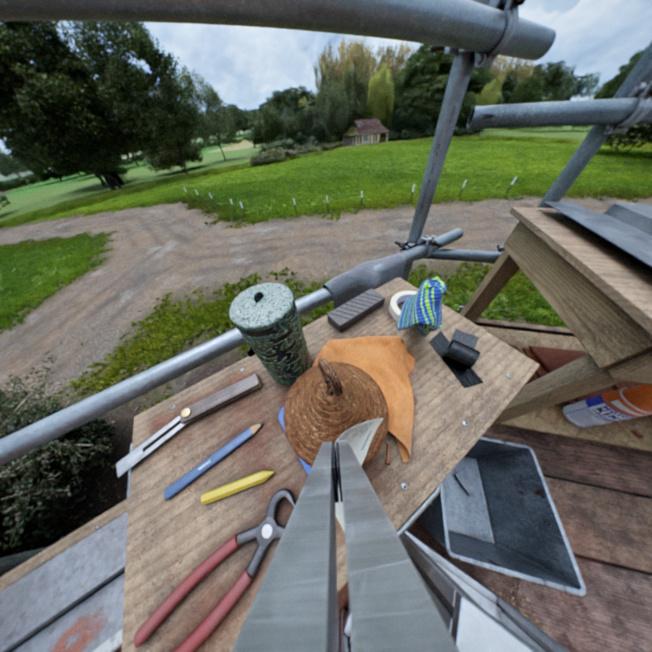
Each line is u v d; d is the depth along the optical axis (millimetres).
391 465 257
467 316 899
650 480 666
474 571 576
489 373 332
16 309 6359
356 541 50
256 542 217
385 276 628
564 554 418
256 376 350
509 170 14114
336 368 248
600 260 371
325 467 92
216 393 333
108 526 387
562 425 646
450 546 480
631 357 306
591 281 353
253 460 274
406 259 644
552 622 495
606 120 421
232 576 199
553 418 664
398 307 462
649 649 447
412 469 252
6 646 268
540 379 473
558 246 428
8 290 7518
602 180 11010
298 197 12470
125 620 182
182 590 186
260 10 180
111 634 292
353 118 44091
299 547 50
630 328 306
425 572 260
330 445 119
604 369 344
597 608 501
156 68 23181
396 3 224
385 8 222
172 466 276
